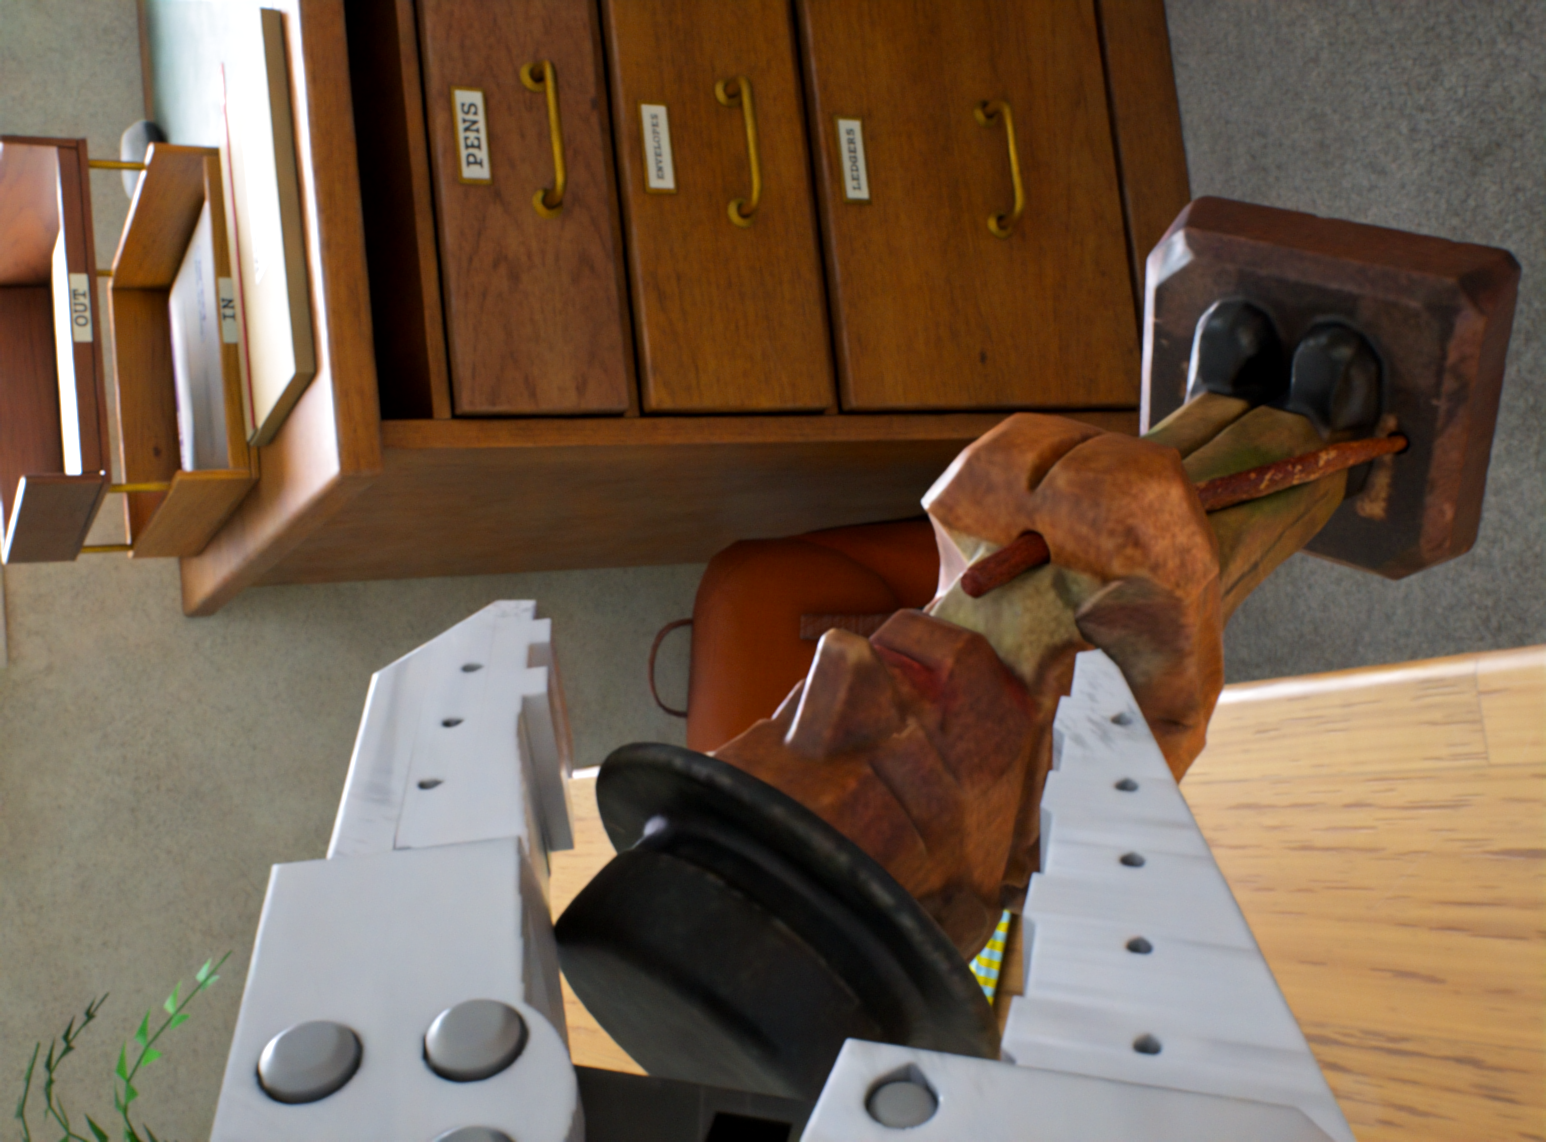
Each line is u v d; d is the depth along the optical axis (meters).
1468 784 0.282
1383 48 1.257
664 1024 0.151
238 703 1.740
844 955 0.147
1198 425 0.208
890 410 1.358
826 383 1.257
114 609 1.701
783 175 1.265
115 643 1.697
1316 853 0.314
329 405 1.078
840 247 1.278
